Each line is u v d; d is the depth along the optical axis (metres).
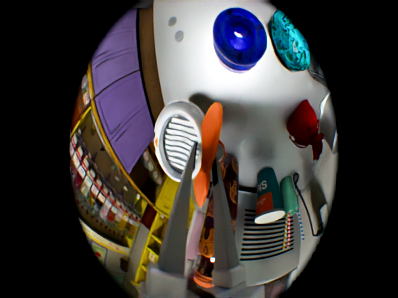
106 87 0.370
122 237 0.859
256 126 0.174
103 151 0.698
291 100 0.104
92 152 0.471
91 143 0.442
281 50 0.051
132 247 1.083
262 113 0.153
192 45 0.115
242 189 0.326
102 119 0.420
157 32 0.093
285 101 0.113
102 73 0.235
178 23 0.083
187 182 0.056
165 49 0.123
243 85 0.137
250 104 0.153
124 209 0.875
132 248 1.066
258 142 0.194
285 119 0.133
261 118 0.159
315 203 0.104
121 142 0.743
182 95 0.186
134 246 1.122
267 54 0.082
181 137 0.107
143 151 1.143
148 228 1.491
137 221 1.137
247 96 0.146
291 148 0.159
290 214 0.165
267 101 0.134
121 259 0.580
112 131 0.587
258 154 0.213
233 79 0.137
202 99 0.180
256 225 0.207
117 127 0.632
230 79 0.139
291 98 0.101
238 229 0.213
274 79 0.103
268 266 0.106
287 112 0.122
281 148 0.174
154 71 0.836
